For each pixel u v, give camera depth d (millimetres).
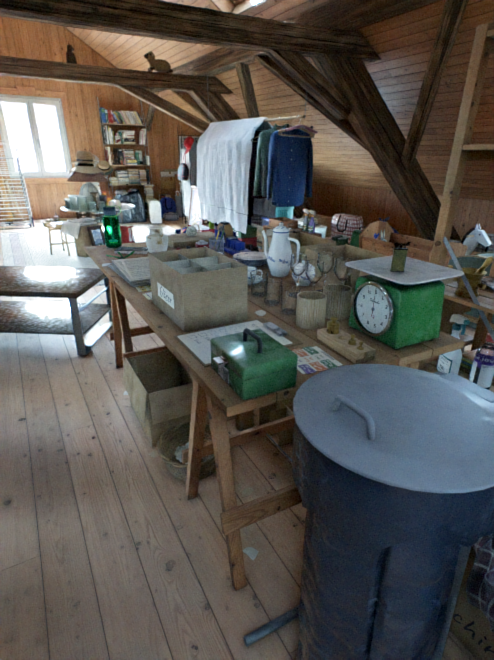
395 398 839
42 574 1433
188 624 1283
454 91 3749
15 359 2843
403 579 795
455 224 5728
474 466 675
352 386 884
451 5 2769
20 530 1590
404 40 3487
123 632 1264
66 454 1973
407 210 4848
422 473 661
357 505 705
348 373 937
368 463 681
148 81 5627
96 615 1309
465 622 1219
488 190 5065
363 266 1278
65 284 2878
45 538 1558
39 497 1736
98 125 8080
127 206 5987
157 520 1628
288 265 1923
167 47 5929
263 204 5532
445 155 4806
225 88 6107
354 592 849
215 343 1076
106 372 2685
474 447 710
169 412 1962
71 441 2059
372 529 700
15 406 2333
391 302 1199
